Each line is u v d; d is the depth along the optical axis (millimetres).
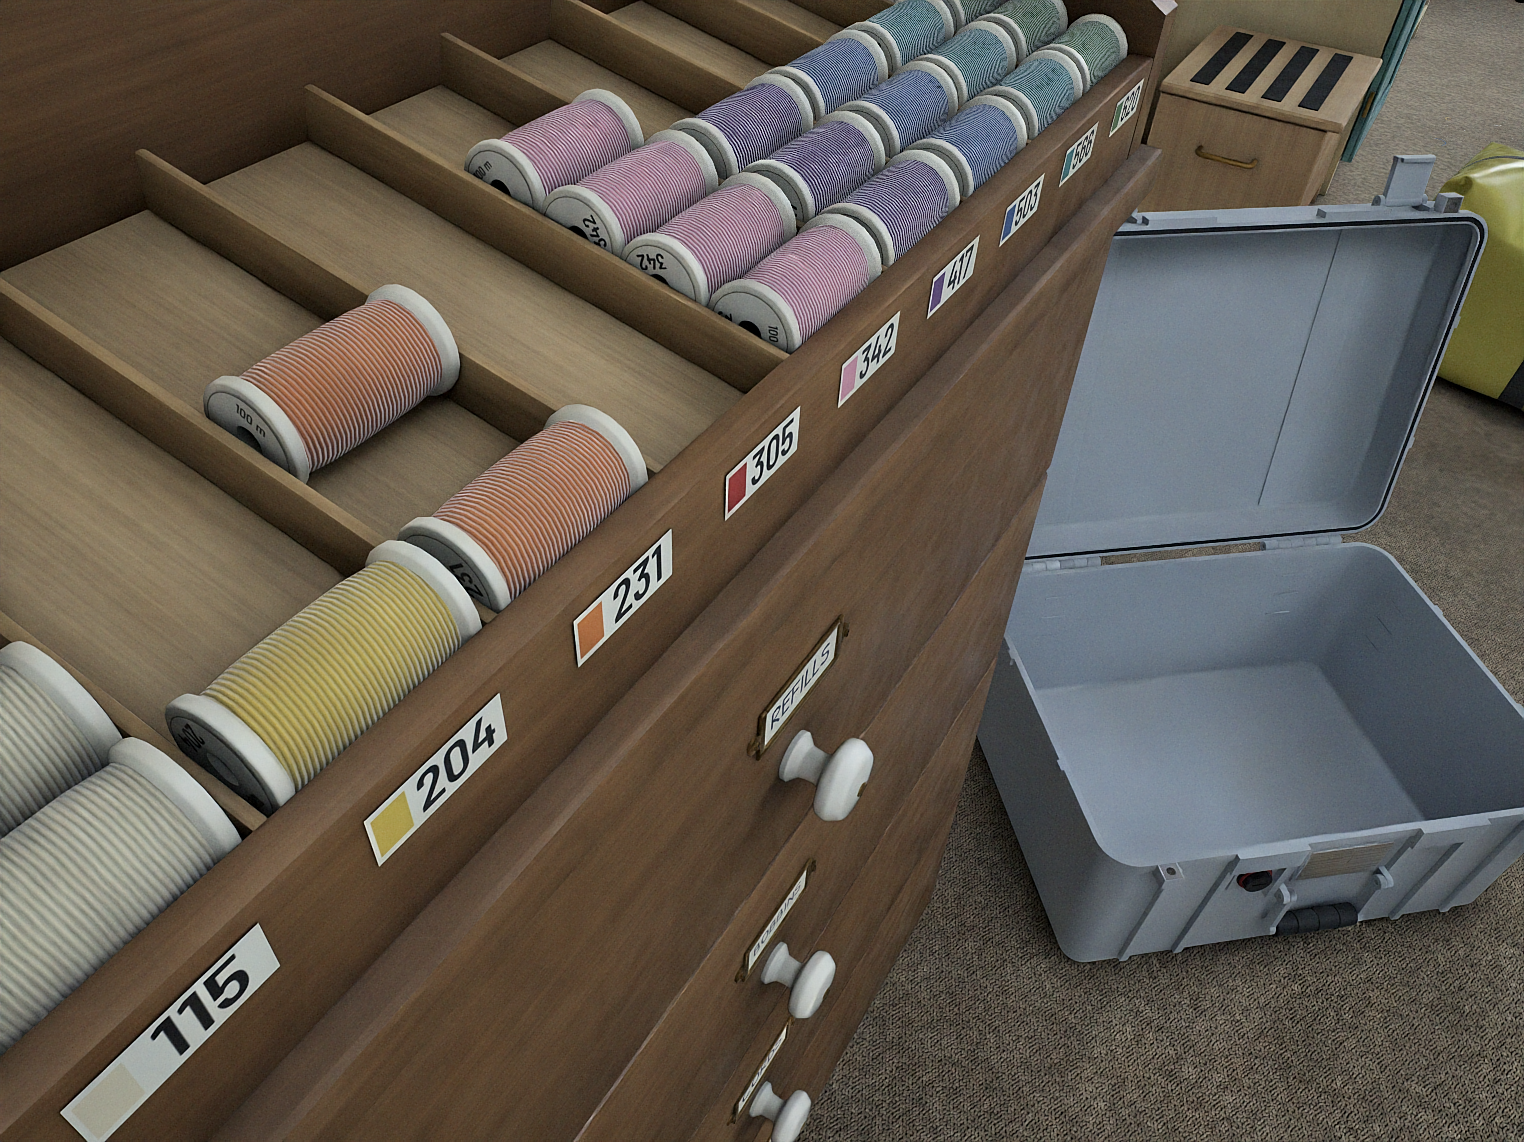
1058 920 1116
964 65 478
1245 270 1147
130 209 360
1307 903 1100
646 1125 491
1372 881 1067
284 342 330
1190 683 1388
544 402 306
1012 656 1148
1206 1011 1088
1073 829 1048
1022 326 476
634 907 369
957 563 591
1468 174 1754
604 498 283
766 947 549
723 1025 542
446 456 313
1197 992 1102
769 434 322
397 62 428
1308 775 1292
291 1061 232
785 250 360
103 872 194
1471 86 2986
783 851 512
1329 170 2414
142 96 349
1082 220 527
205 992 201
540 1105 365
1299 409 1255
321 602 240
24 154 326
